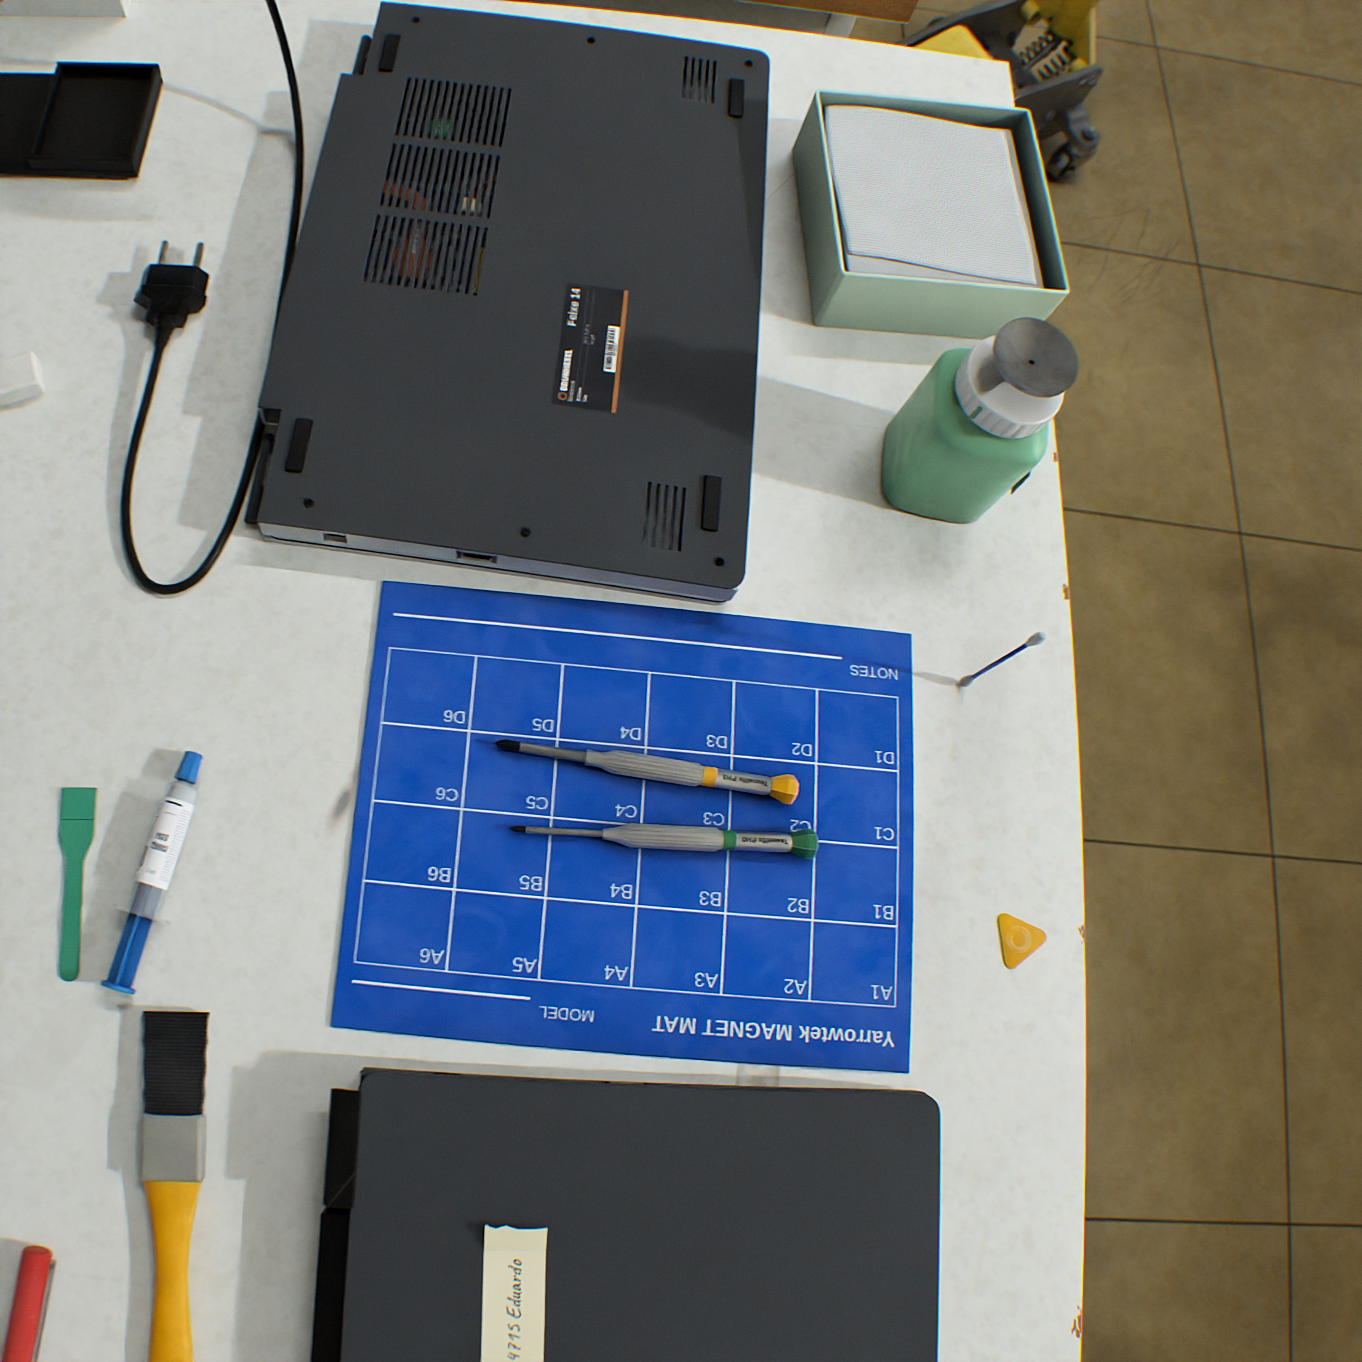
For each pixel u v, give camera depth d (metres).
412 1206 0.404
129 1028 0.445
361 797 0.468
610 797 0.469
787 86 0.572
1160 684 1.297
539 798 0.468
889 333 0.530
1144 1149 1.155
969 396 0.428
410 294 0.507
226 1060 0.442
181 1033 0.438
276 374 0.496
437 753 0.473
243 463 0.510
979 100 0.572
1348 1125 1.158
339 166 0.527
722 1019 0.445
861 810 0.467
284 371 0.496
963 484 0.467
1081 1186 0.428
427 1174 0.408
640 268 0.512
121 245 0.543
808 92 0.571
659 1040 0.443
